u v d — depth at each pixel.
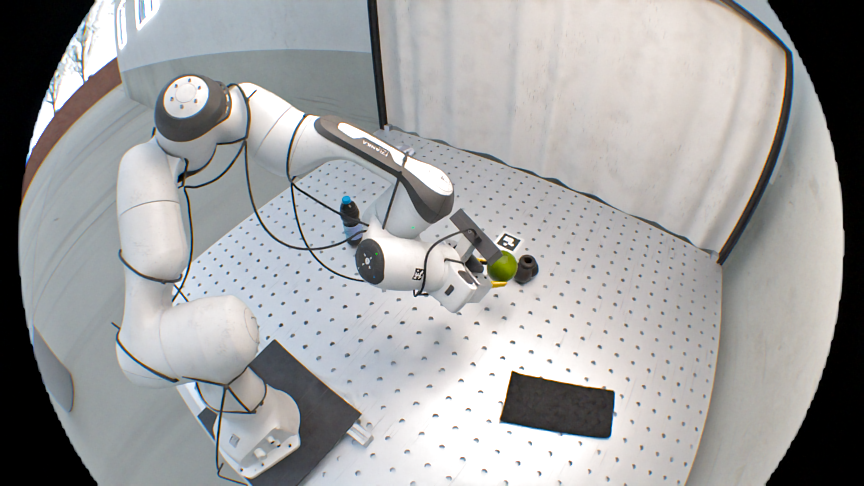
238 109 0.432
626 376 0.692
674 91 0.754
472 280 0.629
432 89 1.307
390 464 0.589
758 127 0.605
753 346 0.643
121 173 0.324
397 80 1.383
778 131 0.524
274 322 0.832
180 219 0.393
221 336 0.353
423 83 1.300
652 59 0.744
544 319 0.825
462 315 0.845
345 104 1.955
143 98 5.852
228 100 0.421
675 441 0.547
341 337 0.805
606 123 0.979
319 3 1.533
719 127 0.714
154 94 4.836
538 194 1.182
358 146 0.485
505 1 0.910
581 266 0.942
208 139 0.411
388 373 0.738
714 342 0.712
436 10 1.065
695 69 0.670
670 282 0.879
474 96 1.220
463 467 0.582
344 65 1.751
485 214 1.110
